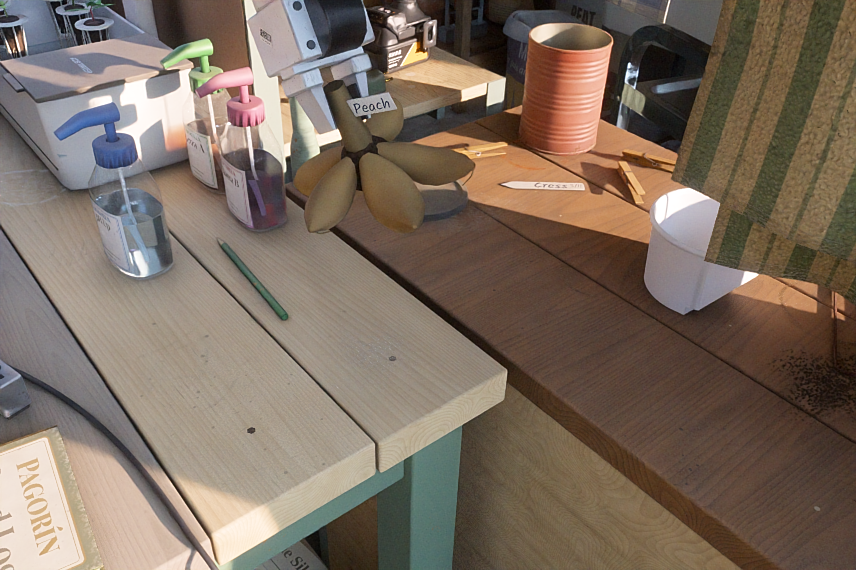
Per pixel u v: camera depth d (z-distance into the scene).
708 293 0.729
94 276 0.739
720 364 0.690
